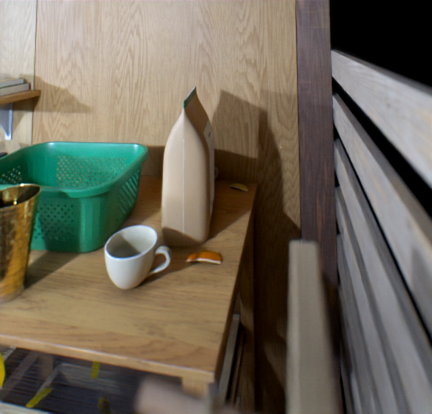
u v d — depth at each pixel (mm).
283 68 910
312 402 126
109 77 1004
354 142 527
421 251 255
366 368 476
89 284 543
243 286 849
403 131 291
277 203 886
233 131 922
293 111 896
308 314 166
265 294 874
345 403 743
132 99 985
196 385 410
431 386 247
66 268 580
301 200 802
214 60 948
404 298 329
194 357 418
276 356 857
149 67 983
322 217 789
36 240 624
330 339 766
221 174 920
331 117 803
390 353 385
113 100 996
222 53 945
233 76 934
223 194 836
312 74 819
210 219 695
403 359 303
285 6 922
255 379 846
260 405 856
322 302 173
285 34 916
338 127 711
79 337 448
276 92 909
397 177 353
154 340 442
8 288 512
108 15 1020
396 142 311
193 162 646
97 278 556
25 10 1076
